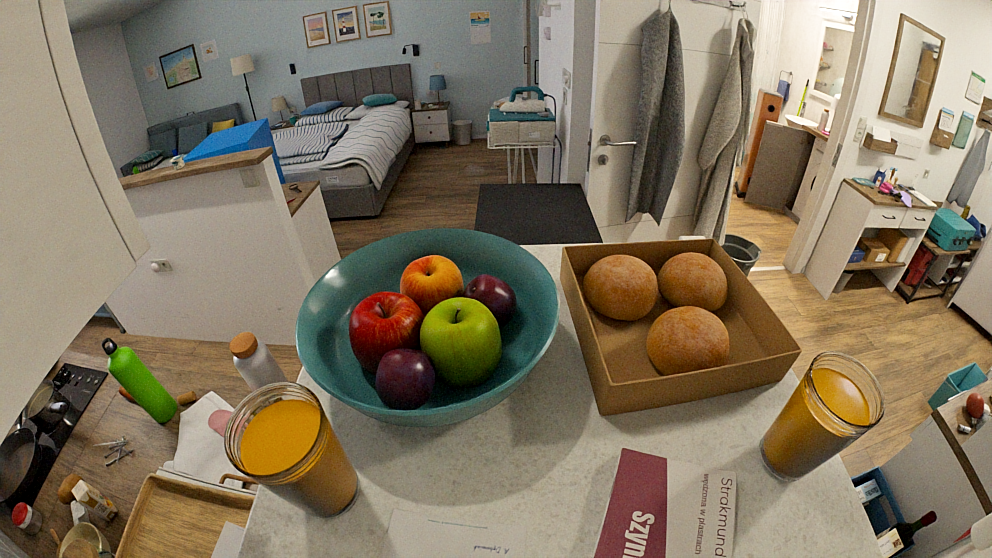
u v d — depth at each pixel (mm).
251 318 1911
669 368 332
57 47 106
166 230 1544
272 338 2008
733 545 212
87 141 143
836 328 1898
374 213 3121
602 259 435
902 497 587
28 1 76
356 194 3007
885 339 1751
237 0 3514
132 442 593
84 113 137
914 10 1136
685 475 255
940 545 399
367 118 3758
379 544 236
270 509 250
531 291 396
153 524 336
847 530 191
